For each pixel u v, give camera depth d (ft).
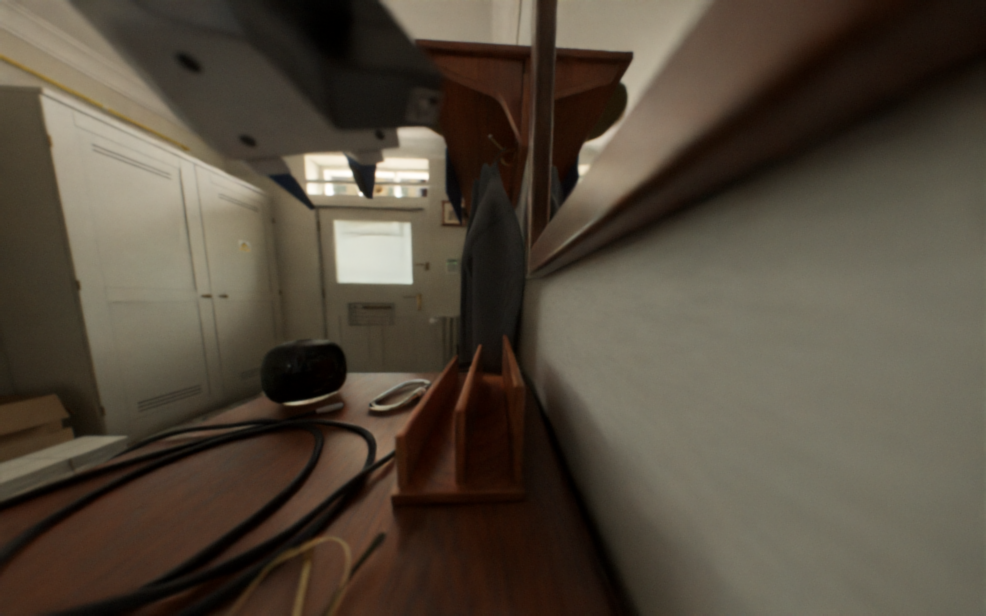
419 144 6.049
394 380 1.388
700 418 0.269
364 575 0.407
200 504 0.544
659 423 0.336
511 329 1.911
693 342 0.280
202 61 0.300
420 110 0.285
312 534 0.470
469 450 0.658
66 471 2.919
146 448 0.743
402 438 0.544
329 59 0.203
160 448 0.744
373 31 0.231
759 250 0.211
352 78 0.220
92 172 3.444
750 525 0.216
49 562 0.422
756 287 0.213
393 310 6.829
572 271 0.723
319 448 0.726
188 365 4.551
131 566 0.417
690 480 0.282
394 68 0.232
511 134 2.365
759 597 0.208
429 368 6.970
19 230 3.201
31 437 3.045
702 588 0.264
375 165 0.585
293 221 6.327
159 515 0.515
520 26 2.519
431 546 0.456
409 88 0.254
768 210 0.205
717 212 0.252
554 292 0.940
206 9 0.277
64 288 3.314
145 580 0.397
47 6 3.291
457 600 0.374
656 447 0.342
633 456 0.397
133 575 0.404
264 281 6.030
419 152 6.194
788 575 0.188
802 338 0.181
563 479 0.632
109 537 0.467
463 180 3.283
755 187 0.215
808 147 0.179
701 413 0.268
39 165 3.121
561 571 0.416
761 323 0.209
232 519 0.508
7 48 3.374
